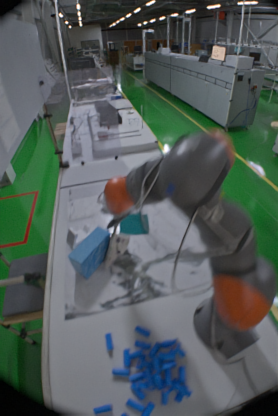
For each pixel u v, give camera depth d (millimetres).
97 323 850
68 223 1315
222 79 4289
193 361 725
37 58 1397
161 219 1317
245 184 3156
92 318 866
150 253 1121
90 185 1637
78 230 1232
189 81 5784
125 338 802
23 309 1244
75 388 655
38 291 1346
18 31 983
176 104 6628
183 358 736
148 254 1116
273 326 798
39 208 2874
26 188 3266
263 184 3143
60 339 795
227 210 436
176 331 817
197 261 1072
